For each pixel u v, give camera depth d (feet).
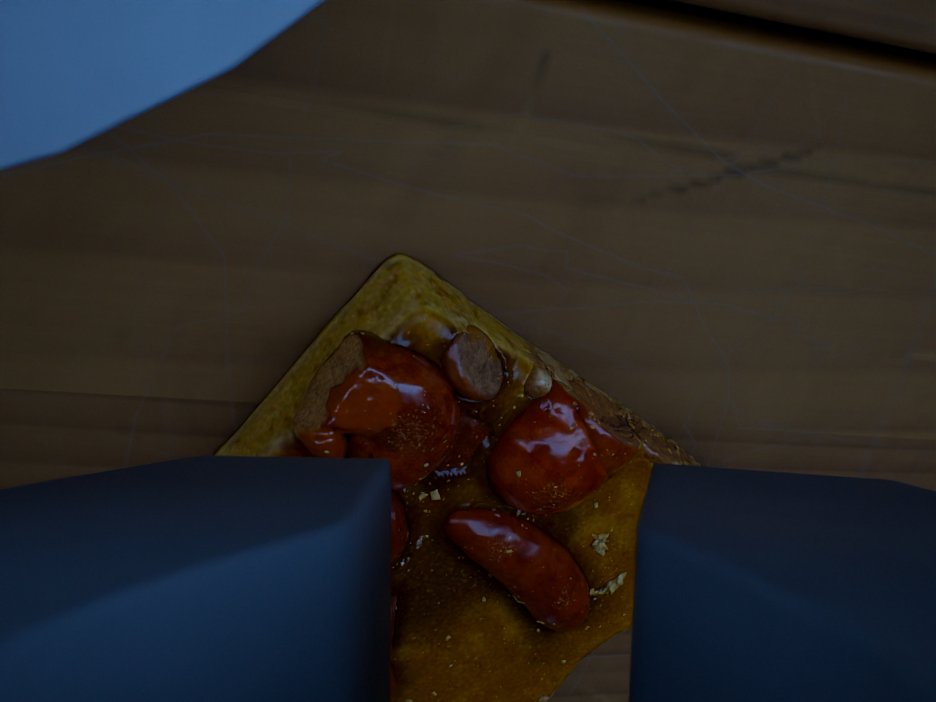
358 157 0.445
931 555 0.185
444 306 0.464
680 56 0.464
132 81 0.203
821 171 0.508
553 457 0.482
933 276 0.554
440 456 0.468
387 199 0.456
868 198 0.522
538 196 0.474
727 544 0.185
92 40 0.198
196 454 0.483
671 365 0.533
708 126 0.482
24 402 0.451
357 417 0.449
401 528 0.487
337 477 0.244
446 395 0.461
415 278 0.463
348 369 0.452
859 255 0.536
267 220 0.446
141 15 0.198
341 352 0.458
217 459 0.267
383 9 0.422
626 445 0.494
